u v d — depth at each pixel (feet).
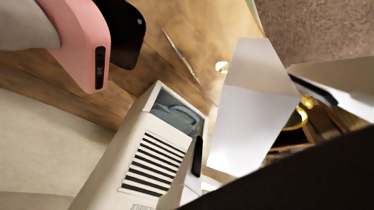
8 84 1.337
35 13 0.536
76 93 1.283
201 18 0.642
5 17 0.511
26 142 1.370
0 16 0.503
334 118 3.725
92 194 0.570
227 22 0.638
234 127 0.190
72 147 1.539
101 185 0.569
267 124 0.170
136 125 0.741
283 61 3.533
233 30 0.658
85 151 1.594
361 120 4.662
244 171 0.237
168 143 0.810
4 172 1.260
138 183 0.624
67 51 0.631
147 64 0.892
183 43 0.745
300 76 0.183
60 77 1.145
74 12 0.451
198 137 0.308
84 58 0.564
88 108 1.460
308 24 2.915
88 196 0.594
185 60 0.807
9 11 0.514
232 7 0.595
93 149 1.646
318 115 4.764
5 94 1.413
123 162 0.622
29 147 1.370
